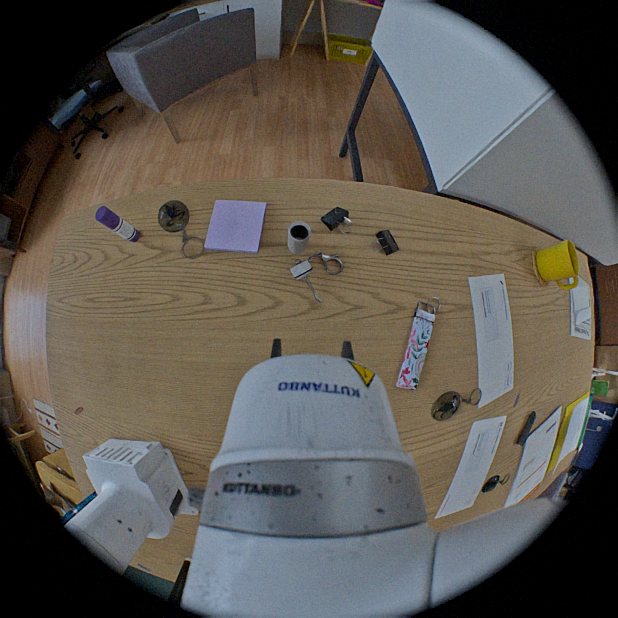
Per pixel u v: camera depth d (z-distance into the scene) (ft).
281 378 0.288
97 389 0.771
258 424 0.233
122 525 0.347
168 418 0.805
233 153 3.518
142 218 0.879
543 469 0.935
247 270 0.903
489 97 0.525
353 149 2.948
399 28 0.832
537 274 1.072
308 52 4.167
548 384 1.025
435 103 0.930
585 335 1.140
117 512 0.382
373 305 0.936
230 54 2.242
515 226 1.104
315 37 3.950
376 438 0.219
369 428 0.230
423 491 0.867
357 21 3.124
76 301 0.799
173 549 0.678
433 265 0.986
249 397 0.278
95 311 0.811
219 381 0.848
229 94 3.695
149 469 0.622
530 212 1.111
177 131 3.176
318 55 4.174
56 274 0.791
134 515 0.432
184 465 0.784
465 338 0.968
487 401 0.948
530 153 0.585
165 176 3.358
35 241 2.861
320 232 0.947
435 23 0.488
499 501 0.896
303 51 4.160
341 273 0.937
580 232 1.074
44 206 2.958
